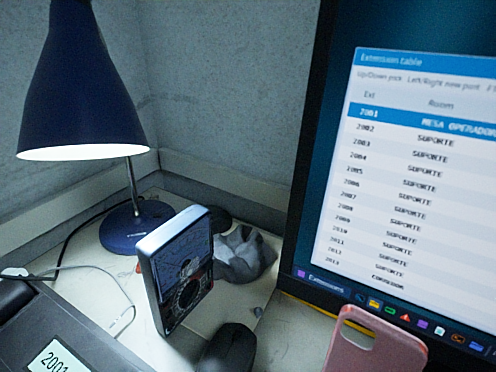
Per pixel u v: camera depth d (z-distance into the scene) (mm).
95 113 248
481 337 239
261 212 614
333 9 212
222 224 532
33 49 416
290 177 536
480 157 200
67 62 251
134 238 496
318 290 301
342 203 259
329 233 275
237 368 304
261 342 367
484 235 214
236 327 356
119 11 519
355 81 222
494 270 219
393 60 206
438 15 187
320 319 398
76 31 266
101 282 439
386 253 255
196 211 348
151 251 289
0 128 405
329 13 214
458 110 198
